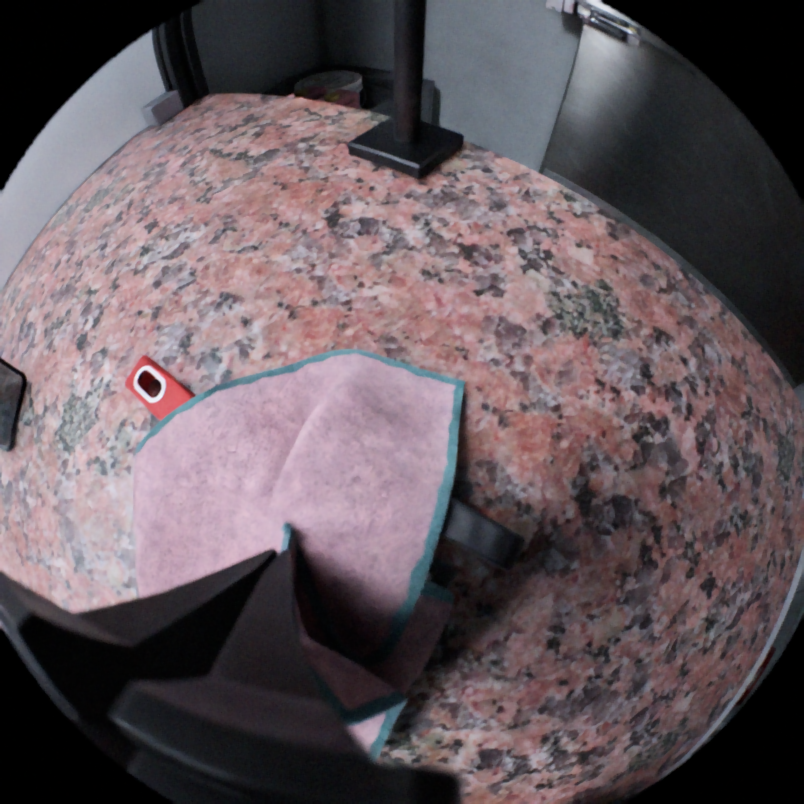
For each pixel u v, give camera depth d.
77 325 0.180
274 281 0.184
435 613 0.105
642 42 0.236
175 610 0.051
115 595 0.132
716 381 0.170
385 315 0.177
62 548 0.136
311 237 0.194
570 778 0.101
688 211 0.557
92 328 0.179
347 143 0.225
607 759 0.103
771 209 0.339
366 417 0.136
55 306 0.187
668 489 0.151
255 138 0.234
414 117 0.189
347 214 0.199
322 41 0.714
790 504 0.143
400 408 0.150
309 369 0.166
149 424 0.160
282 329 0.175
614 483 0.153
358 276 0.185
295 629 0.054
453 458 0.134
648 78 0.337
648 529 0.146
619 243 0.199
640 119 0.453
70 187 0.230
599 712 0.117
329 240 0.193
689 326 0.181
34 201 0.184
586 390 0.167
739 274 0.559
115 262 0.195
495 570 0.142
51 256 0.207
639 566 0.140
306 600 0.104
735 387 0.169
